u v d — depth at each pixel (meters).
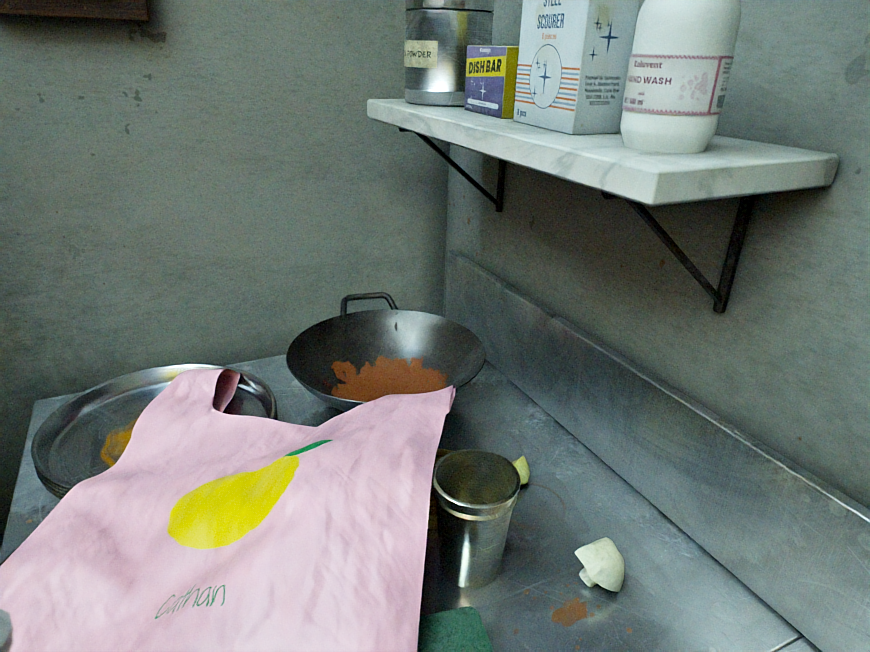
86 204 0.722
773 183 0.380
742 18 0.451
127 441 0.637
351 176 0.853
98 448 0.628
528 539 0.556
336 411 0.741
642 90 0.382
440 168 0.911
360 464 0.481
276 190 0.814
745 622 0.482
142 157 0.728
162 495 0.522
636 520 0.583
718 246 0.502
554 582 0.512
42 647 0.410
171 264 0.792
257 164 0.790
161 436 0.616
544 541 0.554
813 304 0.437
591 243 0.646
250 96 0.754
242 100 0.752
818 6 0.402
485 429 0.714
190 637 0.396
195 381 0.694
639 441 0.603
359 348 0.828
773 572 0.485
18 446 0.799
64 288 0.747
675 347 0.563
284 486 0.471
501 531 0.480
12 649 0.405
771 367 0.476
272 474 0.504
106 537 0.485
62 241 0.726
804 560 0.459
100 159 0.710
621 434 0.626
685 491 0.557
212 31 0.708
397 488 0.463
